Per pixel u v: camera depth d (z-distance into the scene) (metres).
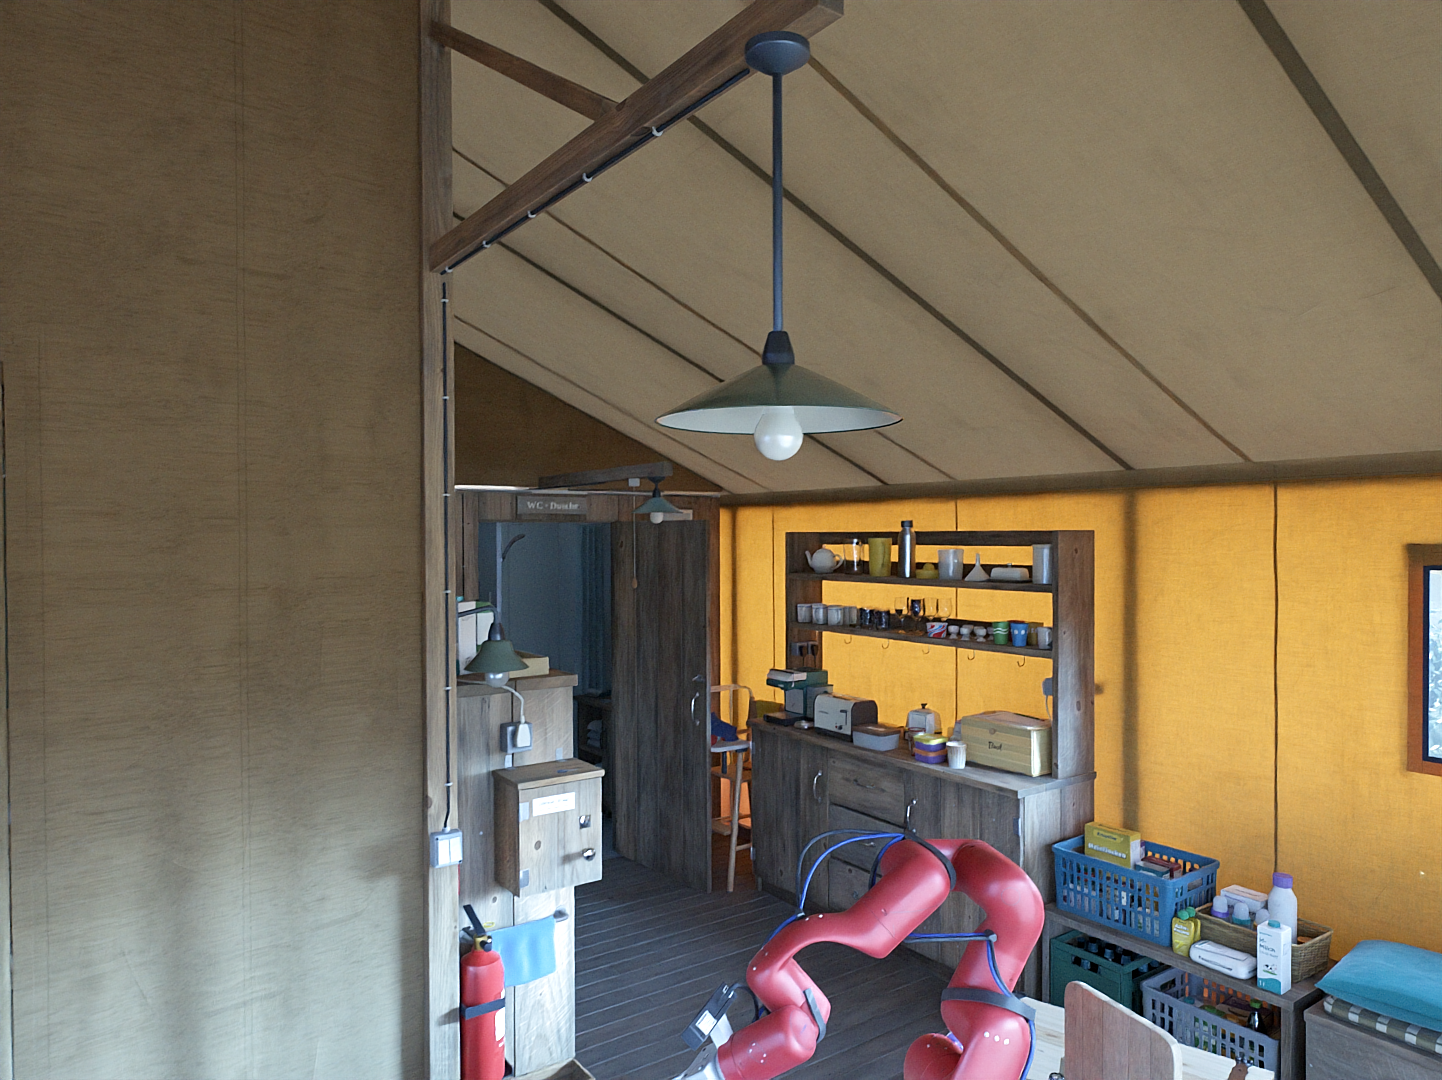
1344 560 3.205
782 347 1.157
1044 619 4.154
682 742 5.102
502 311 4.315
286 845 2.038
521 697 2.370
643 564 5.354
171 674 1.908
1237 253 2.402
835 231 2.900
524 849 2.289
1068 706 3.800
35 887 1.781
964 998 1.416
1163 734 3.726
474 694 2.370
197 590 1.929
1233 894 3.279
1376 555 3.120
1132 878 3.373
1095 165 2.262
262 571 2.007
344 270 2.084
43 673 1.786
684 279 3.463
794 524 5.544
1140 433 3.494
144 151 1.873
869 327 3.378
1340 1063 2.758
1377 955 2.796
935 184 2.516
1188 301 2.640
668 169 2.853
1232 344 2.768
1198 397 3.110
